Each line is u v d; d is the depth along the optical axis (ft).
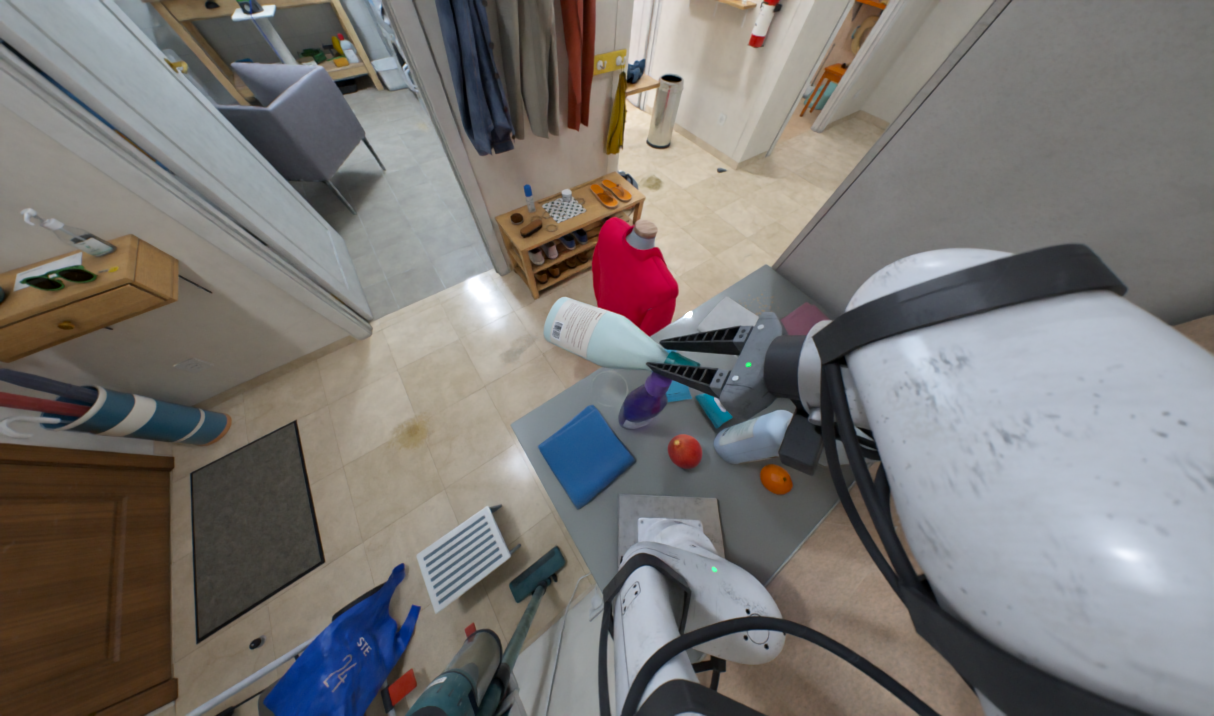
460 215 7.491
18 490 3.024
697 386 0.934
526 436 2.009
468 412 4.993
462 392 5.165
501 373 5.371
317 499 4.267
